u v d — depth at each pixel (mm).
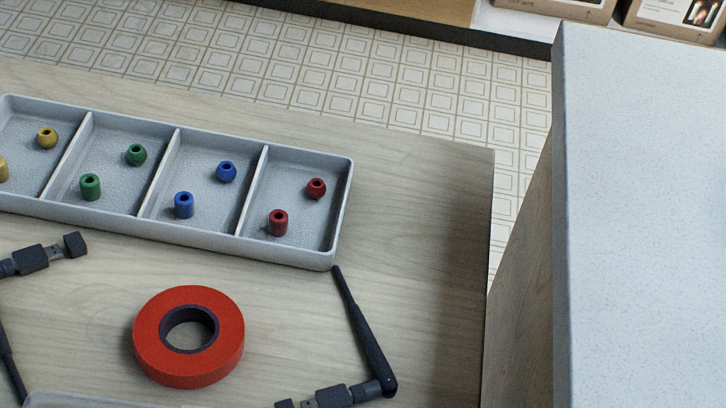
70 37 2040
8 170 743
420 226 777
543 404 597
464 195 811
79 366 638
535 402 622
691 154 645
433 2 2059
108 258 708
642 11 2142
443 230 777
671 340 524
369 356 665
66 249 708
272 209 762
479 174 833
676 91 696
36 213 718
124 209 739
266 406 636
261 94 1992
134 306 680
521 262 784
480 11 2147
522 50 2208
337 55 2127
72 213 712
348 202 785
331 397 636
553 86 723
